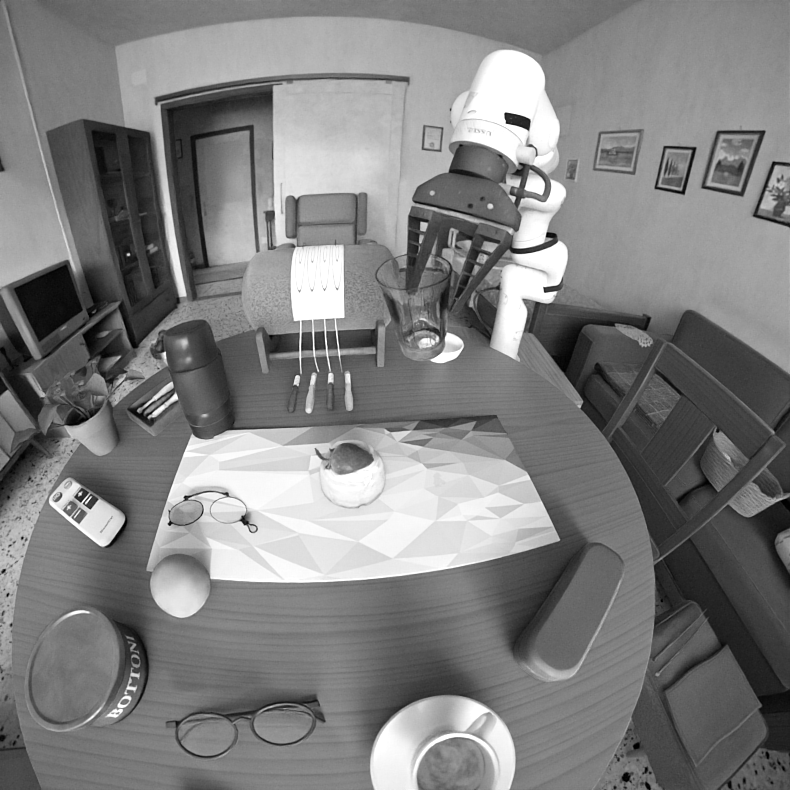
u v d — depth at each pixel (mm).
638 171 1362
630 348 1236
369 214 2724
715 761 234
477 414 505
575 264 2273
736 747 239
